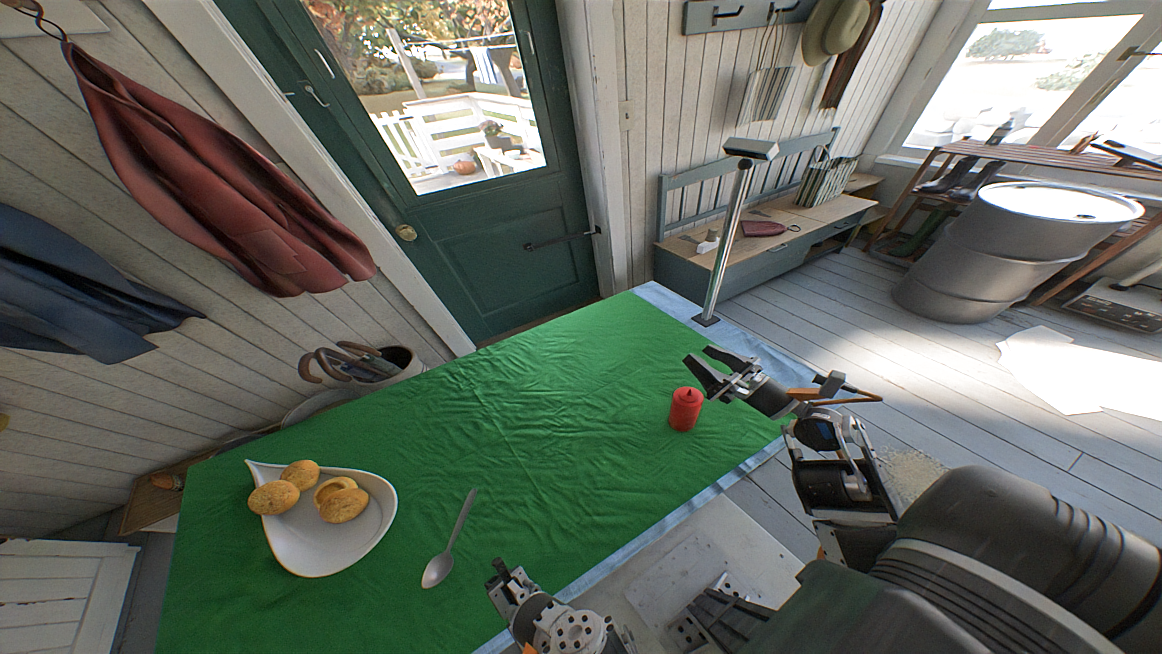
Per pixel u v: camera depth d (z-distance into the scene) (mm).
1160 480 1170
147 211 760
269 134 845
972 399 1459
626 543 595
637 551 585
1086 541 191
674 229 1928
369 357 1108
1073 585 182
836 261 2330
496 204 1428
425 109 1077
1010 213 1377
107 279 824
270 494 634
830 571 238
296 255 950
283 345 1251
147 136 705
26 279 762
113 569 1126
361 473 693
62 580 1018
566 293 2039
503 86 1140
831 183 1979
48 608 961
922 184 2081
